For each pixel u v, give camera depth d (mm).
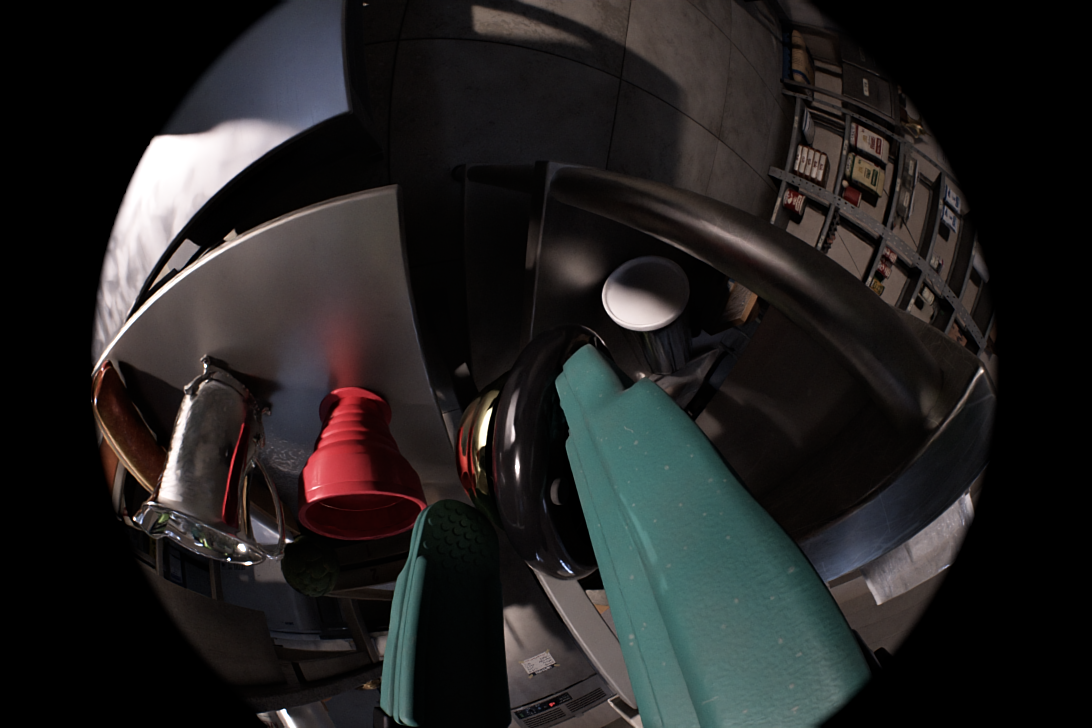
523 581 1471
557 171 196
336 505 133
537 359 59
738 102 585
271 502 145
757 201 1150
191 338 56
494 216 514
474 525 75
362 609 1372
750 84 495
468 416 78
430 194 538
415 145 430
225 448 62
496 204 496
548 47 336
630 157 691
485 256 570
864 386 53
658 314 270
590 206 177
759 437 176
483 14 203
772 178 1059
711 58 392
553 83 432
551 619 1261
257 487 132
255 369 101
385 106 318
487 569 64
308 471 95
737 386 191
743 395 187
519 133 518
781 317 142
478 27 235
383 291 130
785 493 127
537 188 217
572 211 235
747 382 181
